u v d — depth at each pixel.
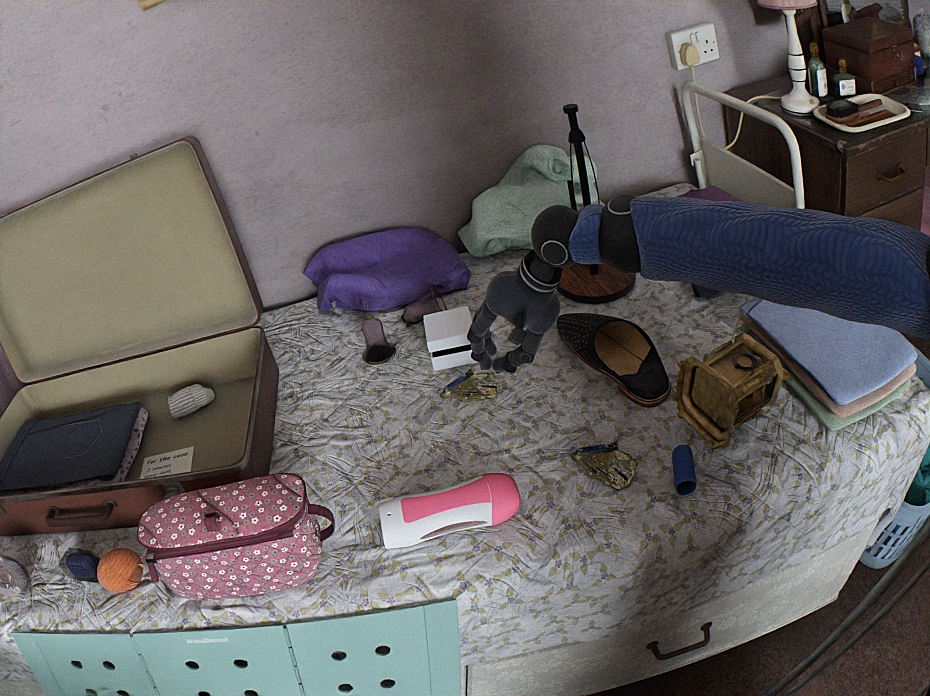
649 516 0.460
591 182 0.917
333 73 1.100
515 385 0.773
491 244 1.038
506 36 0.906
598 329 0.667
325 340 1.174
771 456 0.364
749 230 0.278
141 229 1.230
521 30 0.885
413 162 1.135
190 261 1.211
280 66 1.133
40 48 1.282
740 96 0.635
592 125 0.912
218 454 1.042
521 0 0.851
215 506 0.740
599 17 0.785
